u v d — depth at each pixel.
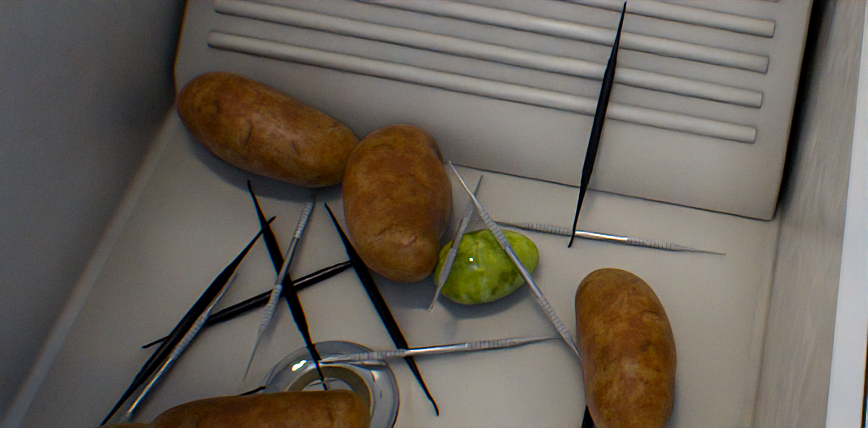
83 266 0.633
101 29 0.616
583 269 0.665
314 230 0.665
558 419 0.612
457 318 0.641
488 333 0.637
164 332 0.621
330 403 0.563
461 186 0.690
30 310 0.592
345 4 0.684
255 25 0.685
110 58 0.629
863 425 0.389
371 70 0.678
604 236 0.674
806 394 0.443
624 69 0.677
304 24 0.680
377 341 0.629
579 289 0.624
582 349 0.596
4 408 0.582
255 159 0.642
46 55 0.574
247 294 0.638
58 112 0.590
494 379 0.622
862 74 0.474
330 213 0.661
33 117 0.571
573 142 0.680
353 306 0.639
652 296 0.606
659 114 0.674
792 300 0.549
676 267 0.671
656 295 0.616
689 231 0.686
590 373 0.580
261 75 0.684
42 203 0.588
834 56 0.579
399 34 0.678
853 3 0.544
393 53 0.683
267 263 0.650
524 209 0.685
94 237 0.639
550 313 0.621
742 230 0.689
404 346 0.621
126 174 0.662
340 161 0.656
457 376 0.621
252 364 0.615
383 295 0.645
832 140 0.520
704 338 0.647
